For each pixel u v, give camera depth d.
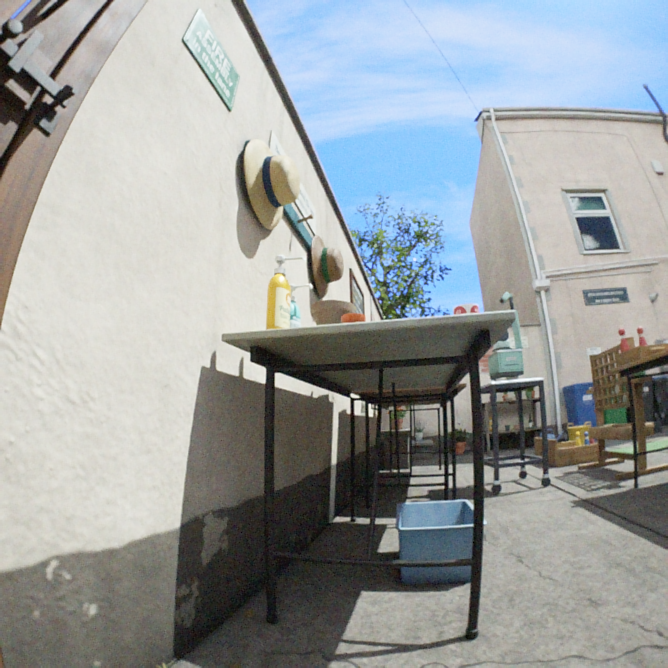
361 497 2.328
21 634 0.254
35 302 0.391
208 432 0.796
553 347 5.146
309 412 1.558
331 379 1.478
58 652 0.291
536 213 5.871
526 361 5.297
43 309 0.405
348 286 2.721
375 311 4.406
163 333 0.675
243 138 1.073
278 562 1.065
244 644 0.588
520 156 6.254
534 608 0.636
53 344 0.419
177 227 0.735
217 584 0.714
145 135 0.616
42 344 0.400
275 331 0.785
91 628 0.360
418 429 5.234
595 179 5.676
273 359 0.945
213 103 0.879
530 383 2.211
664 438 2.938
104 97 0.493
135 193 0.599
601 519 1.148
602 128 5.881
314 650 0.580
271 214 1.189
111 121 0.519
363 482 2.785
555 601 0.640
